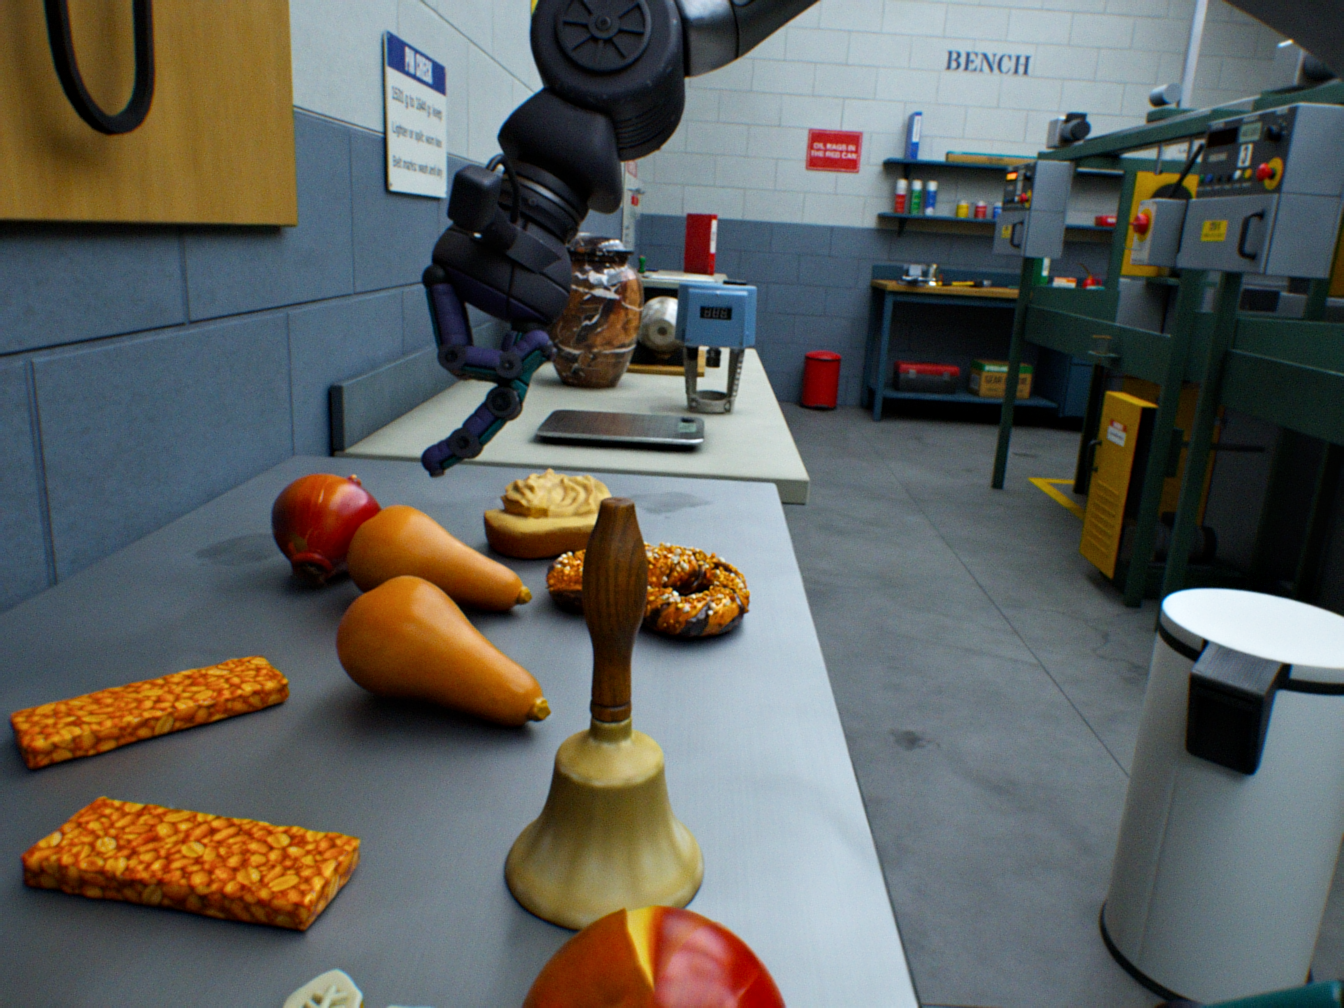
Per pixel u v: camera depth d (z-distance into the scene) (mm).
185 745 482
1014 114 6449
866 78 6393
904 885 1770
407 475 1006
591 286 1658
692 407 1576
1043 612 3163
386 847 414
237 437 939
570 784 382
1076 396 6312
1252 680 1338
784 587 752
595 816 379
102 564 711
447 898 386
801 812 459
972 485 4807
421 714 526
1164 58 6365
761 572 783
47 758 454
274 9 928
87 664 559
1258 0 424
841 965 363
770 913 389
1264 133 2282
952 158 6363
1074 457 5631
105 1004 325
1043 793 2101
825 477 4781
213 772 461
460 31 1664
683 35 398
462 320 394
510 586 659
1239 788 1424
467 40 1714
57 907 368
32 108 606
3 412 619
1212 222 2524
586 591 374
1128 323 4567
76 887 372
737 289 1508
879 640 2857
